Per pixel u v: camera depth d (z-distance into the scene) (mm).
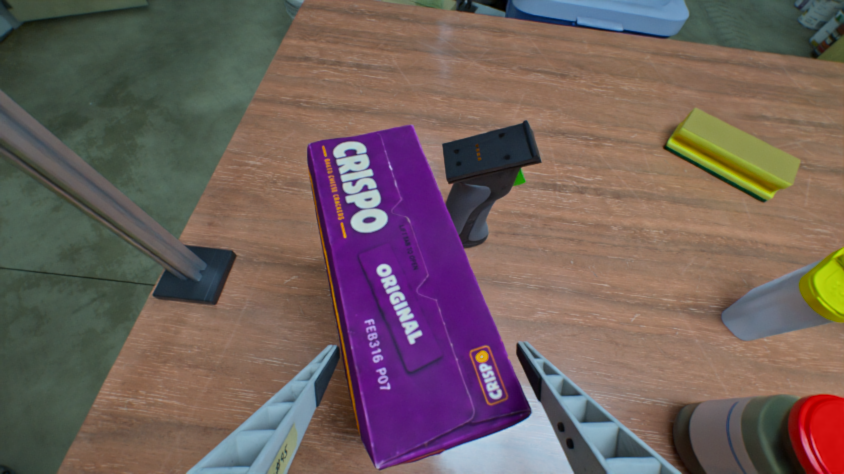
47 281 1094
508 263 397
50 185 212
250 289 358
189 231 385
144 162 1349
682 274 409
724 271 416
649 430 323
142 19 1791
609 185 469
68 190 215
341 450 295
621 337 365
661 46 652
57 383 959
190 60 1665
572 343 357
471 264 393
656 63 623
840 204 486
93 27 1728
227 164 435
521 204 441
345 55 562
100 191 235
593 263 407
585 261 407
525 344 149
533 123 518
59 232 1178
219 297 351
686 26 2206
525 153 270
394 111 506
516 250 407
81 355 998
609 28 798
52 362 984
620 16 794
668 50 647
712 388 346
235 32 1800
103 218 248
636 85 585
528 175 466
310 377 131
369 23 612
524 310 371
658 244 427
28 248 1142
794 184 499
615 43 644
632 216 446
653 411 331
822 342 380
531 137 273
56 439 897
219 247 378
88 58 1614
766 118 569
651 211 452
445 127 498
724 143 467
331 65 546
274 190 421
